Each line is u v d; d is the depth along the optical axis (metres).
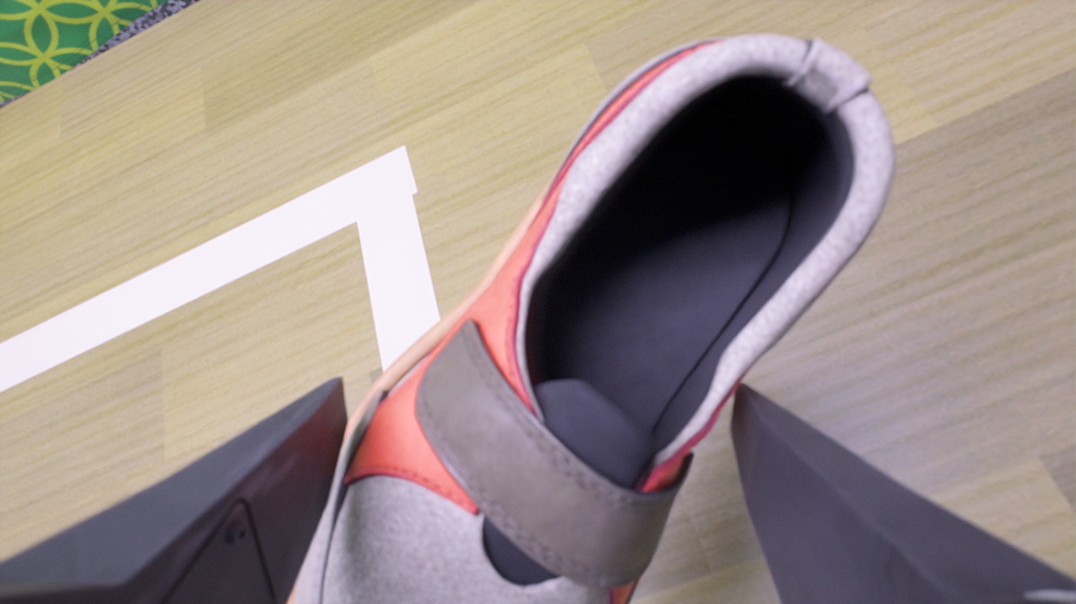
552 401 0.098
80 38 0.463
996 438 0.222
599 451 0.093
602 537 0.098
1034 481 0.214
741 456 0.120
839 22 0.300
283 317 0.332
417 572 0.112
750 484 0.114
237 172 0.382
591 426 0.092
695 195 0.135
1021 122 0.259
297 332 0.326
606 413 0.091
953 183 0.258
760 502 0.111
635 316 0.134
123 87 0.446
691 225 0.135
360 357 0.309
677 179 0.135
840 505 0.088
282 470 0.100
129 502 0.083
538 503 0.097
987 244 0.246
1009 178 0.252
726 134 0.134
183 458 0.318
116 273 0.380
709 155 0.135
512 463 0.097
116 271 0.381
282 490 0.100
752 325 0.110
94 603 0.065
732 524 0.236
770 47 0.091
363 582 0.117
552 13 0.355
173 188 0.393
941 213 0.255
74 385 0.357
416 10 0.388
